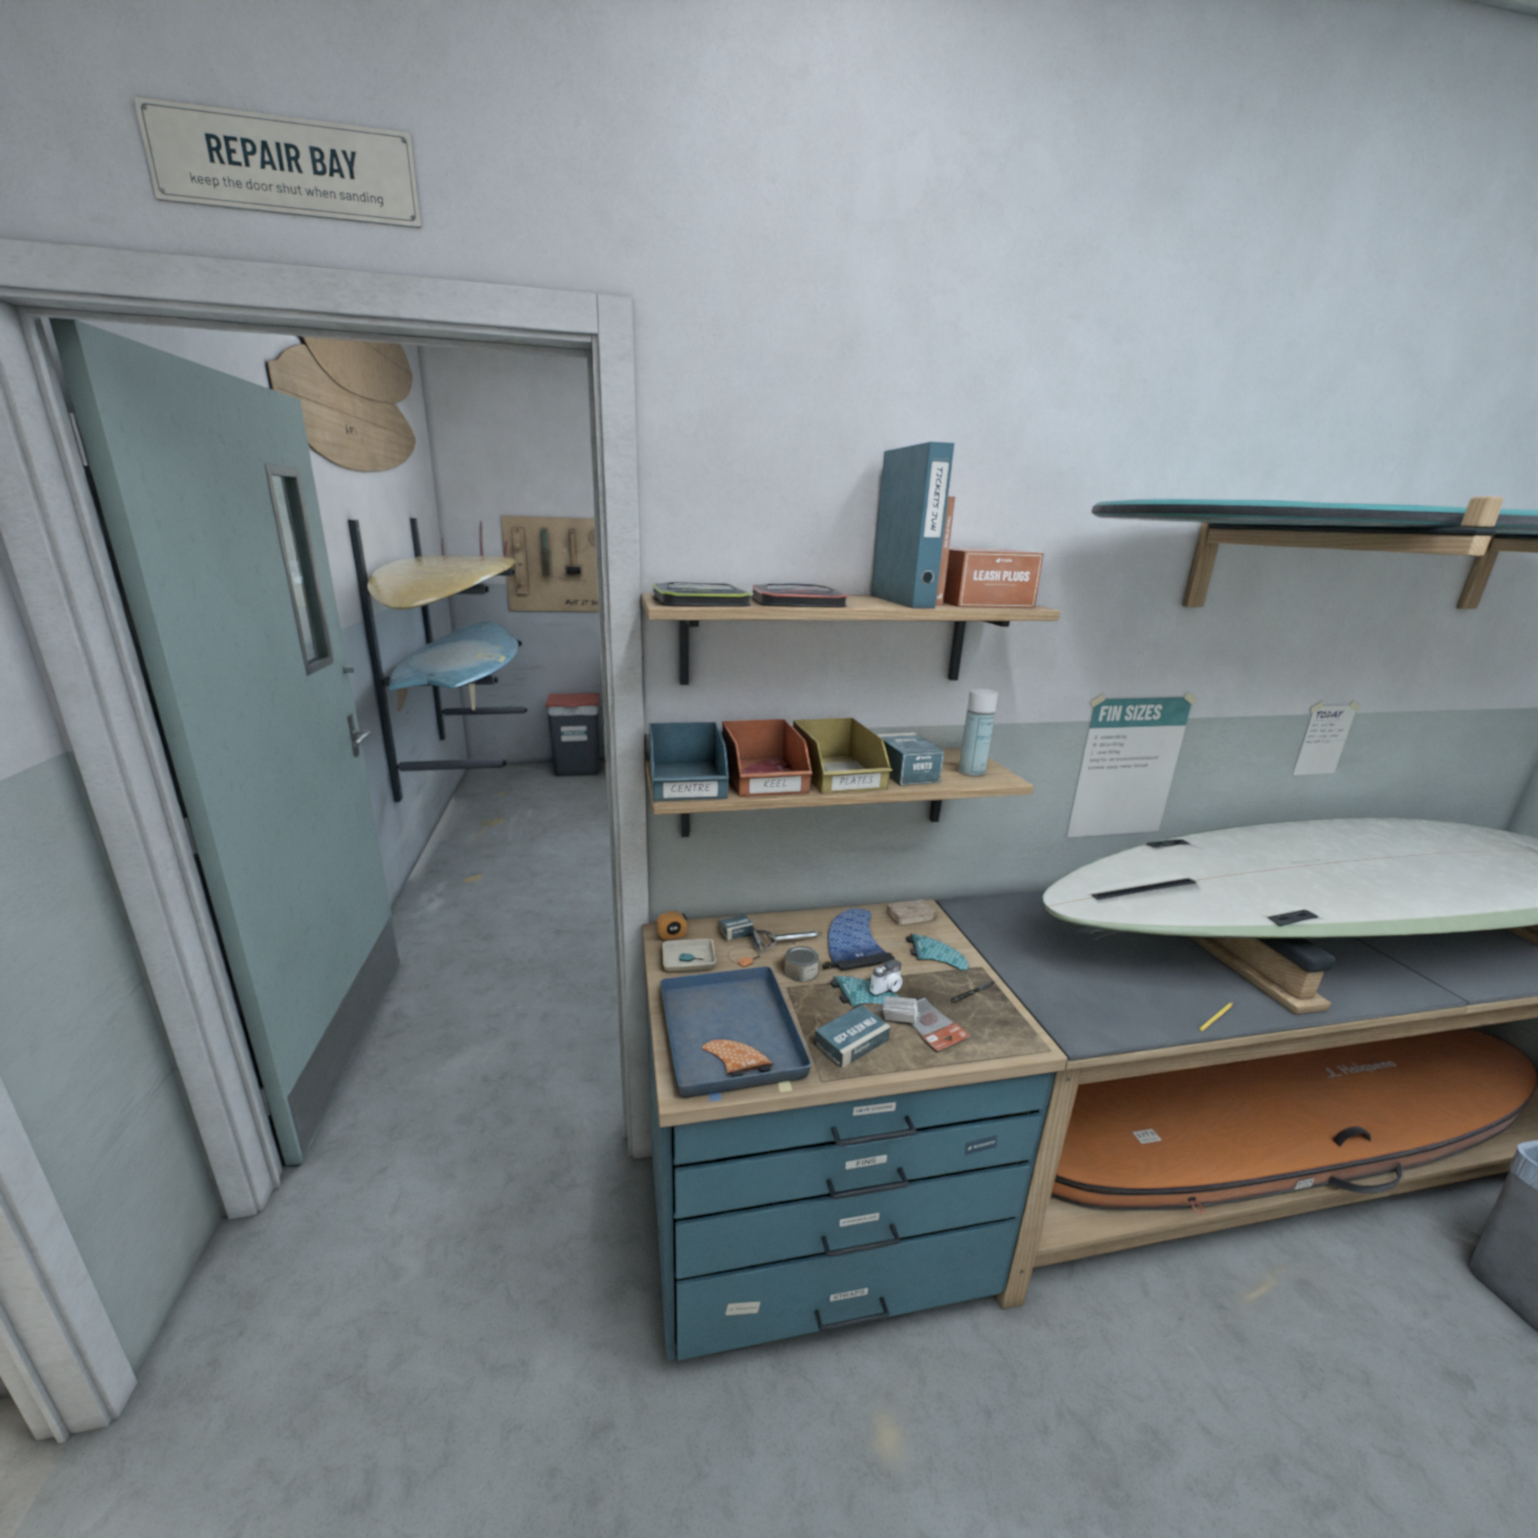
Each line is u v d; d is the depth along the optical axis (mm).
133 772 1416
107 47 1050
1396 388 1666
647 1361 1539
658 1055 1327
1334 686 1944
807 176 1283
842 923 1767
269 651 1888
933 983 1557
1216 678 1855
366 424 3157
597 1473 1357
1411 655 1960
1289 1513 1333
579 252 1254
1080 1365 1558
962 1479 1366
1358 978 1626
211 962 1643
